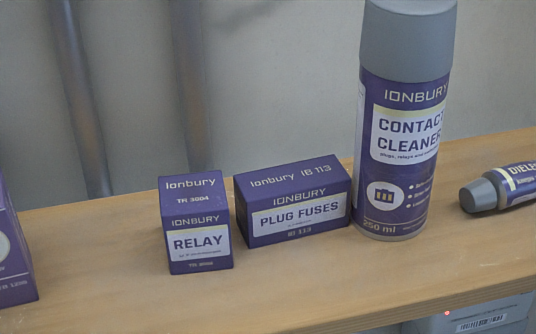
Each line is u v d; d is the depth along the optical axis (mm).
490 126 653
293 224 476
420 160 438
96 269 466
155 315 434
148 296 447
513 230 488
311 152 619
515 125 660
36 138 542
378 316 439
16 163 552
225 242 448
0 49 488
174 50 509
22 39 488
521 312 765
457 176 536
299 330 428
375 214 469
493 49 596
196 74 513
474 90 620
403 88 402
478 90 621
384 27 385
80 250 480
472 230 489
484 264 463
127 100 542
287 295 446
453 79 607
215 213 431
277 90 570
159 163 587
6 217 395
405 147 429
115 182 588
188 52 500
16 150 544
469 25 574
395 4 381
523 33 593
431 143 435
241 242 484
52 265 469
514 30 589
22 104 520
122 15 496
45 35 491
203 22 516
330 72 571
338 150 625
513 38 594
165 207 432
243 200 456
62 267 467
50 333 423
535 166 504
